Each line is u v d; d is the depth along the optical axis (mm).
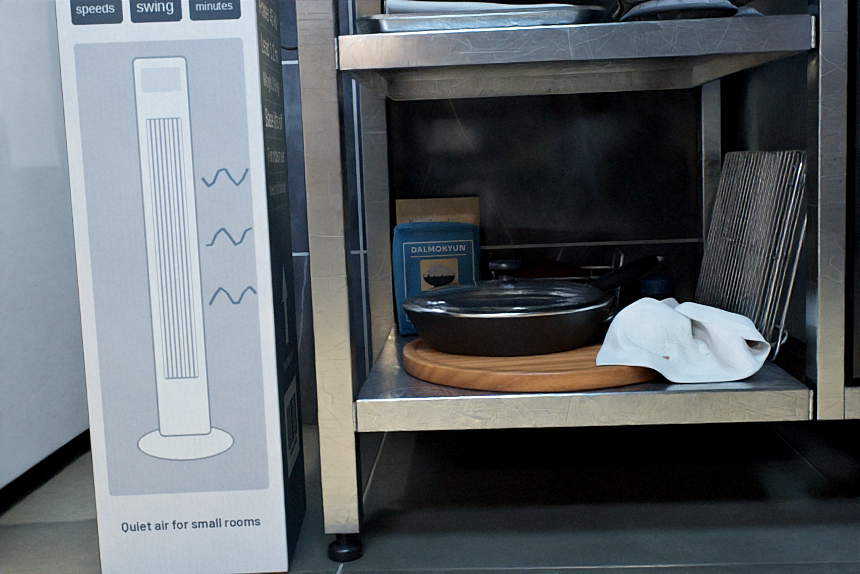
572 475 1386
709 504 1253
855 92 1031
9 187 1343
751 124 1500
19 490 1417
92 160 1037
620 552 1114
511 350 1173
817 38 1029
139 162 1038
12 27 1367
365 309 1677
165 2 1020
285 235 1187
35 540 1221
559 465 1433
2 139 1328
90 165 1038
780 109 1354
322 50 1048
